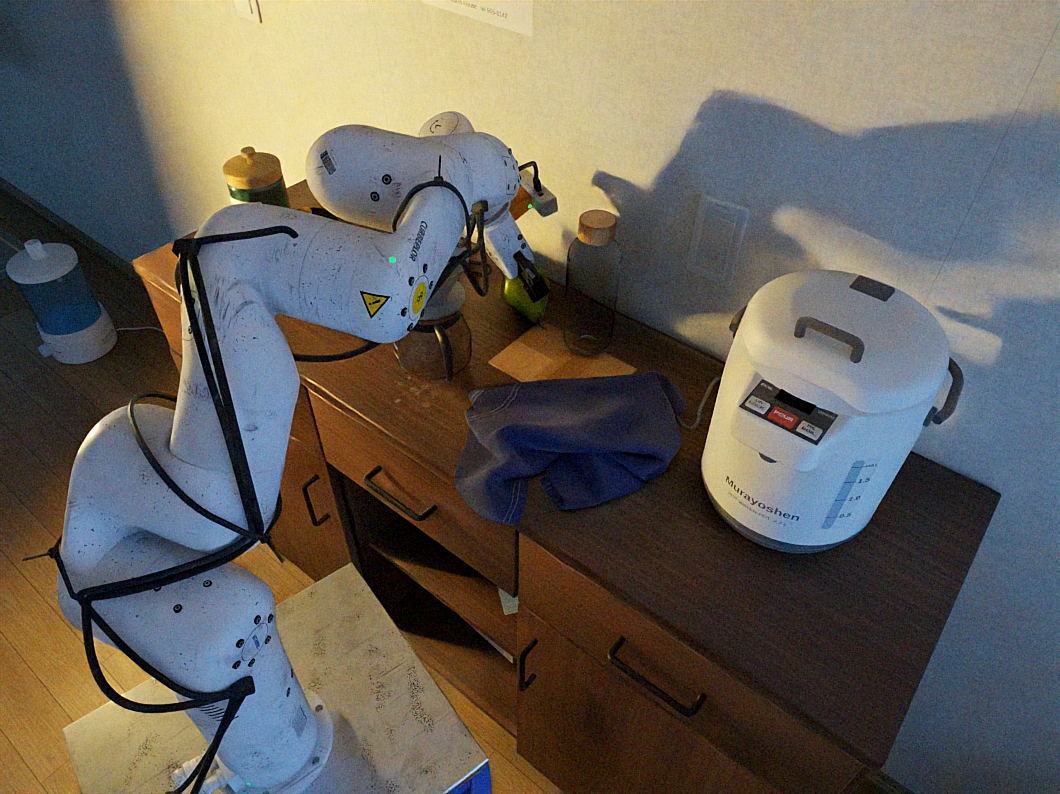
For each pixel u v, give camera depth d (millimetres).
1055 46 677
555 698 1140
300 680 848
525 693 1210
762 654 782
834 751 746
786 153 891
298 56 1378
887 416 701
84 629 564
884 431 715
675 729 941
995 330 849
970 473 969
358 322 567
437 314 1000
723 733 869
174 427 555
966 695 1191
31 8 1984
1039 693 1095
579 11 962
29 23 2044
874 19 756
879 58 773
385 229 655
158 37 1655
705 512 913
